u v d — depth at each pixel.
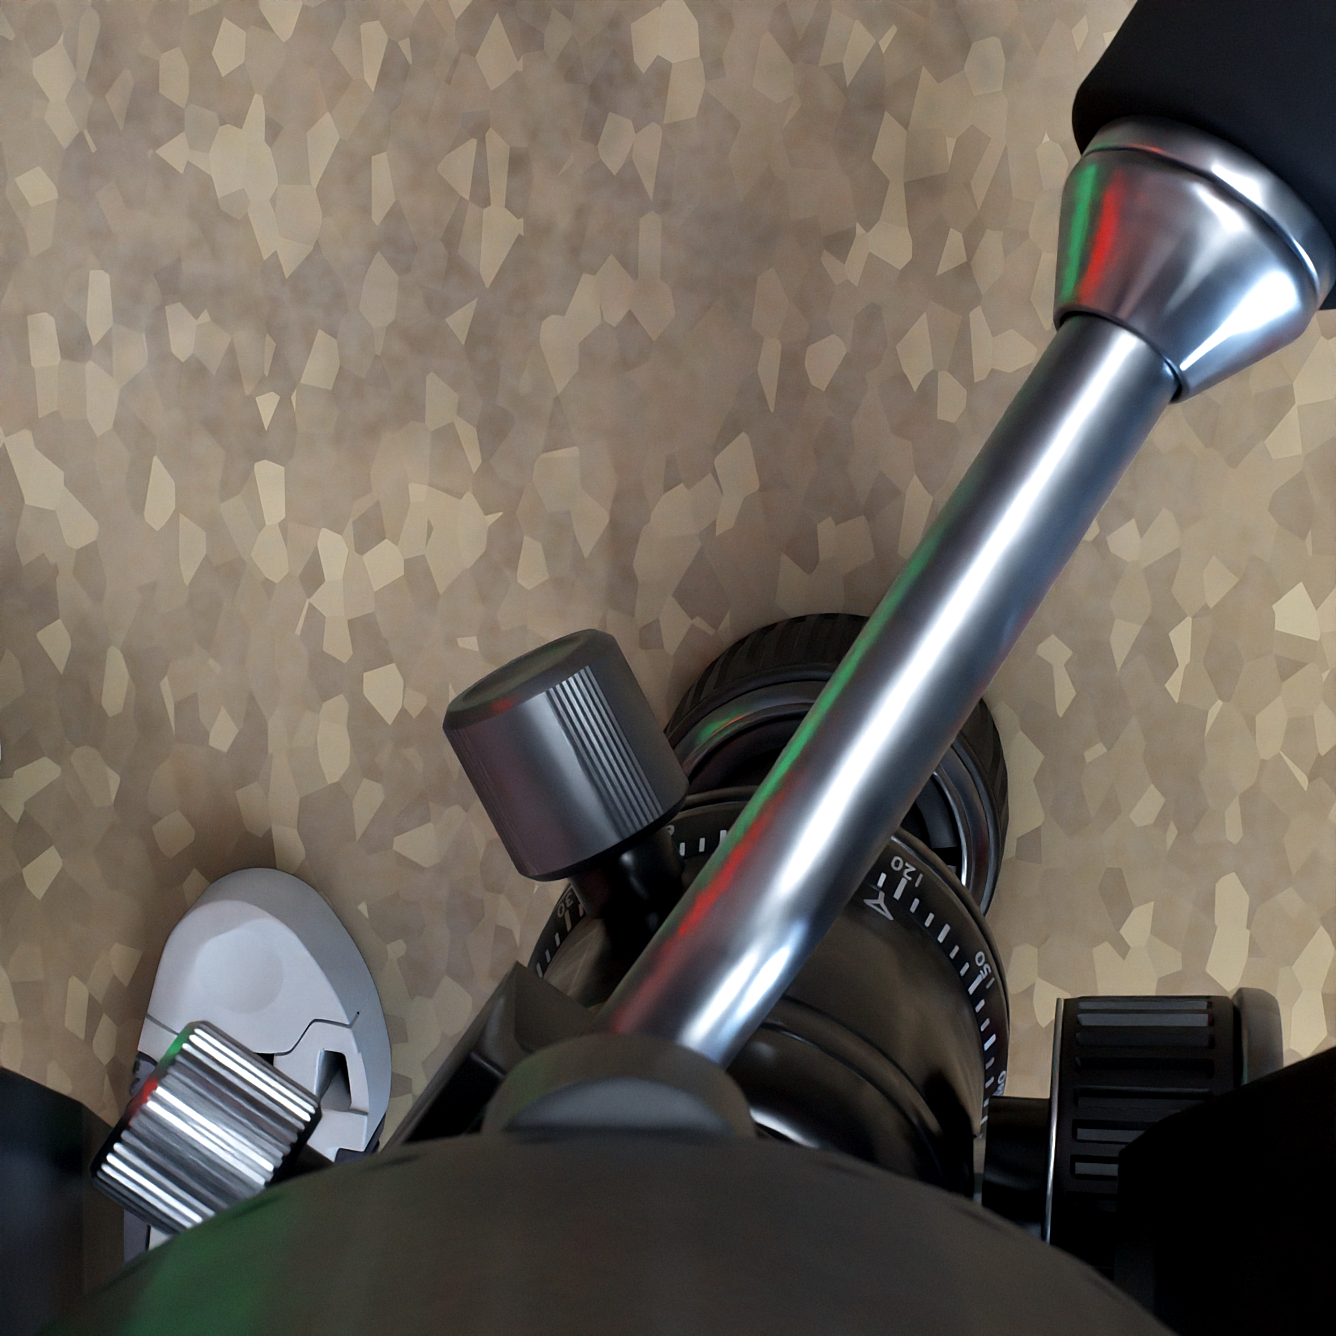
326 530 0.320
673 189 0.306
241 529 0.321
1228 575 0.308
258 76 0.308
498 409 0.314
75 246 0.316
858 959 0.222
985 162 0.301
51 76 0.311
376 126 0.308
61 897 0.336
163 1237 0.331
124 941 0.336
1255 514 0.306
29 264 0.317
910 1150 0.203
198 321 0.316
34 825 0.334
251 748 0.328
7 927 0.338
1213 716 0.312
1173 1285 0.180
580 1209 0.087
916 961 0.230
